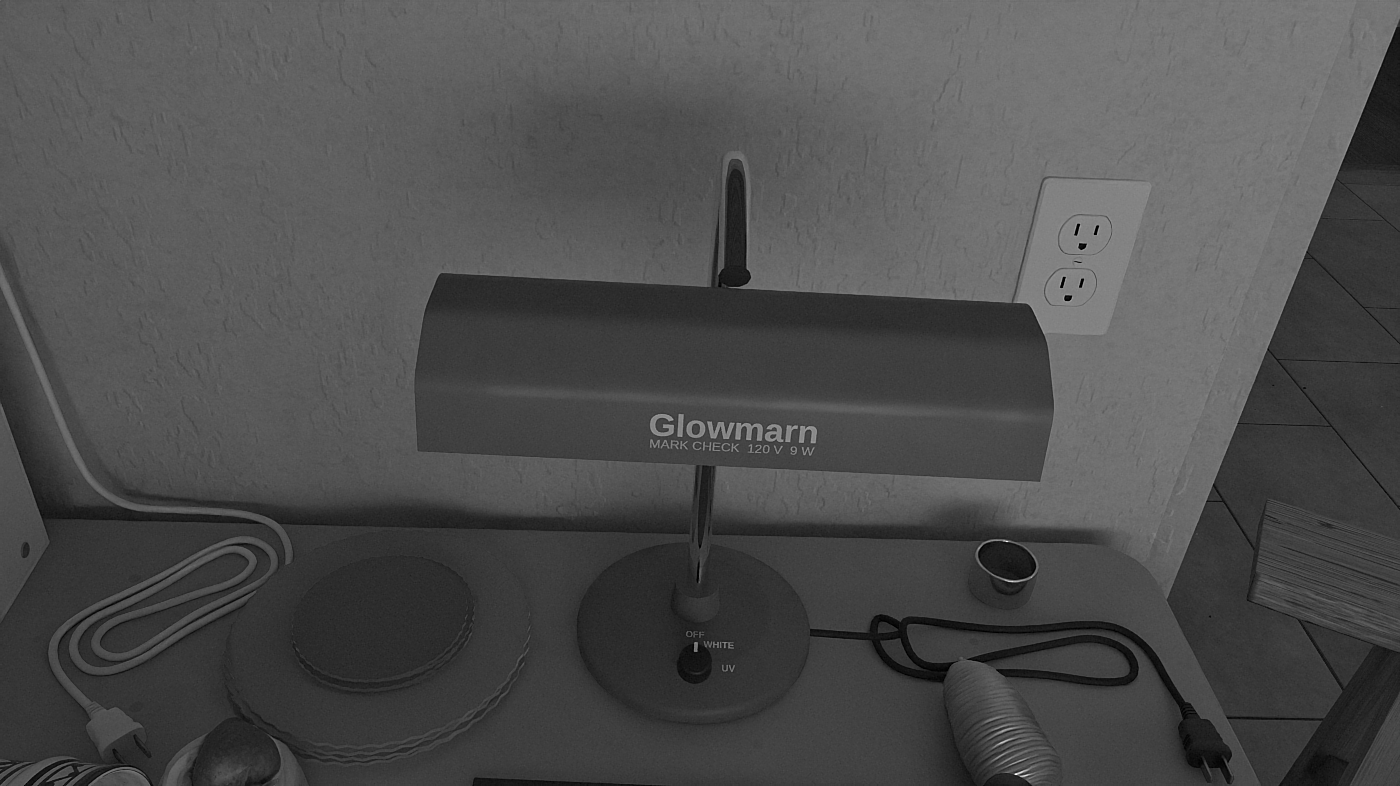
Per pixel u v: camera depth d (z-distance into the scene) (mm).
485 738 691
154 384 795
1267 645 1814
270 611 747
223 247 736
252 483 846
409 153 703
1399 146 3691
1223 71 686
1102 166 719
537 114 691
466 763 675
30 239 730
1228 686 1738
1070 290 763
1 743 669
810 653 761
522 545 833
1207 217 741
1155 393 820
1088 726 723
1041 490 869
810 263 753
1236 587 1922
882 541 858
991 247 750
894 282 763
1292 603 1196
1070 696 743
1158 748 712
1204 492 861
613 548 836
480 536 839
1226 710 1699
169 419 812
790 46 671
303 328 772
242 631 731
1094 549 863
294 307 763
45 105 680
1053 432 837
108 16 652
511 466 843
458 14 656
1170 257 757
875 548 851
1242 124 705
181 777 601
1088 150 713
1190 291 772
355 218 727
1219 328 790
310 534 831
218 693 708
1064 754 704
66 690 703
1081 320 778
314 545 821
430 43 665
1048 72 684
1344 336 2648
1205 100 696
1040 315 775
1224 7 664
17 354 778
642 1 654
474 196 720
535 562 819
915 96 690
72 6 648
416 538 812
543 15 658
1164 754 708
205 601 771
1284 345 2599
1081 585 830
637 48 670
